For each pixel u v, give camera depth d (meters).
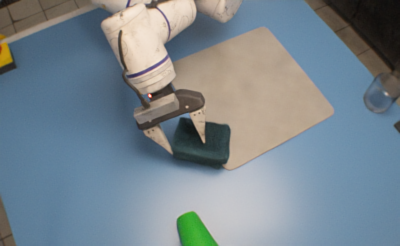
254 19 1.143
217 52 1.062
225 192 0.856
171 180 0.866
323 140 0.936
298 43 1.101
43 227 0.793
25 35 1.082
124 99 0.974
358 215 0.836
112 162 0.882
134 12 0.682
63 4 2.318
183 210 0.831
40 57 1.036
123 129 0.929
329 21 2.336
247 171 0.885
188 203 0.839
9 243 1.548
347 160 0.909
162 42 0.751
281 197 0.854
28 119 0.931
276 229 0.815
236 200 0.847
